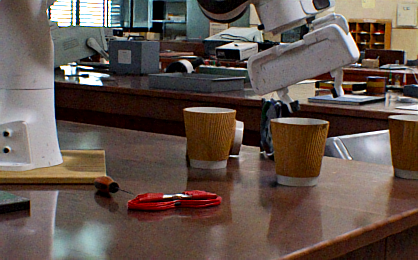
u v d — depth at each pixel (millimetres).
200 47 11017
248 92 3435
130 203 1228
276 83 1460
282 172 1447
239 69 3955
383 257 1233
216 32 10973
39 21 1459
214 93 3344
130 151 1787
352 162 1712
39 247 1014
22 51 1466
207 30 13333
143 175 1510
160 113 3430
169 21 13944
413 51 11646
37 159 1487
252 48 6458
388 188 1443
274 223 1167
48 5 1547
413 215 1274
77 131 2090
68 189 1368
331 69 1402
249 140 3176
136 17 15160
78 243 1037
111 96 3605
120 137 2000
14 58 1468
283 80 1452
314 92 3520
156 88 3528
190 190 1384
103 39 4687
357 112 2841
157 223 1150
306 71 1425
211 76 3674
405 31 11698
